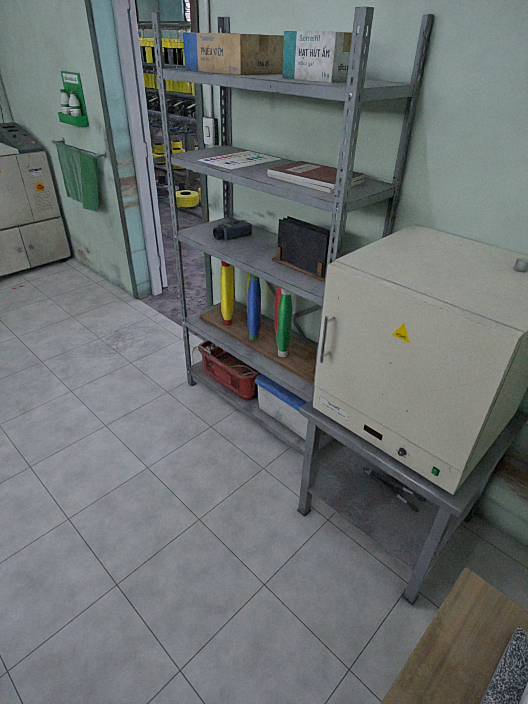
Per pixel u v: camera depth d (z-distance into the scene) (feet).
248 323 7.159
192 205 17.230
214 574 5.690
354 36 3.832
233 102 6.643
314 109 5.733
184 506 6.504
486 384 3.544
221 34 5.083
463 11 4.202
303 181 5.167
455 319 3.507
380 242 4.662
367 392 4.508
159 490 6.722
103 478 6.877
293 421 7.114
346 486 6.134
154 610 5.313
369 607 5.406
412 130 4.972
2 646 4.960
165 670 4.813
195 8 6.388
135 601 5.392
